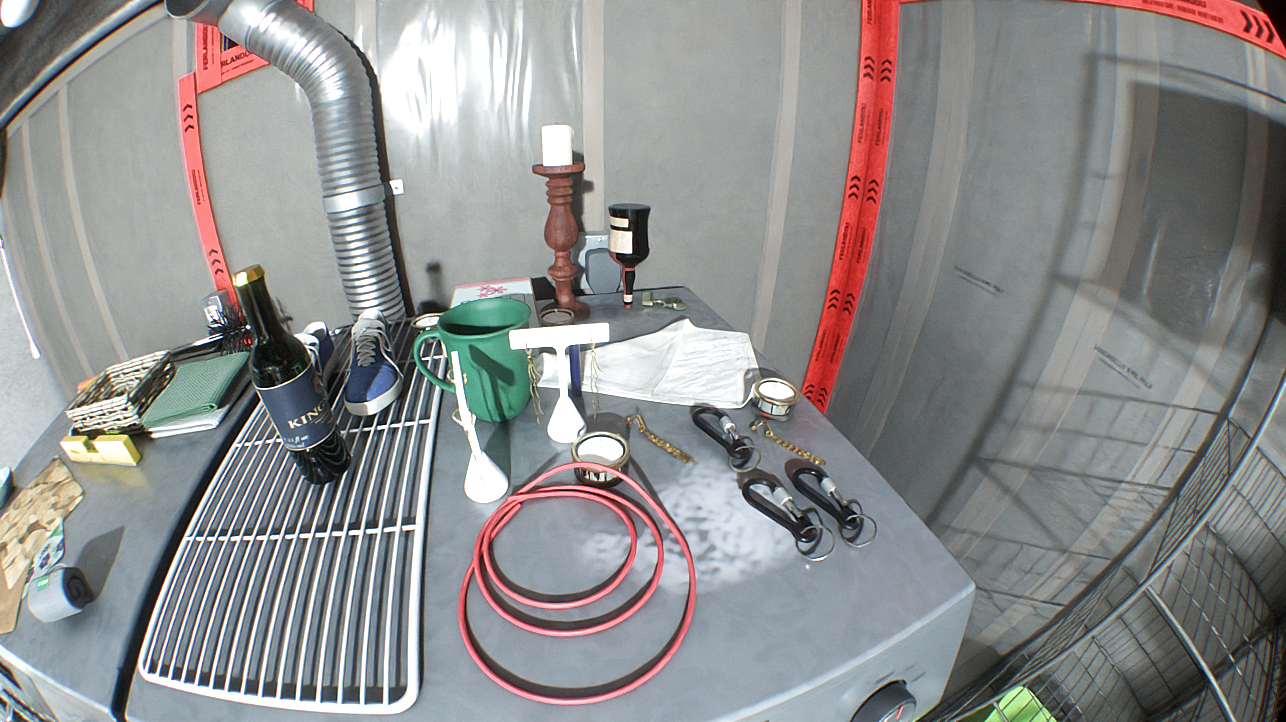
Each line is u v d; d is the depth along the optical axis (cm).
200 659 15.6
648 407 44.6
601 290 75.7
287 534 27.0
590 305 67.7
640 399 45.8
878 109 73.5
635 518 32.1
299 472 34.1
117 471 29.0
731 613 24.9
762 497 33.6
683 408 44.4
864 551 28.2
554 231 55.4
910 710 20.1
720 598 25.9
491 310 42.6
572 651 22.7
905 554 27.4
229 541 25.8
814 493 33.8
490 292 56.5
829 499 33.1
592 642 23.3
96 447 27.7
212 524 26.0
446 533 30.1
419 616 23.4
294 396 27.2
